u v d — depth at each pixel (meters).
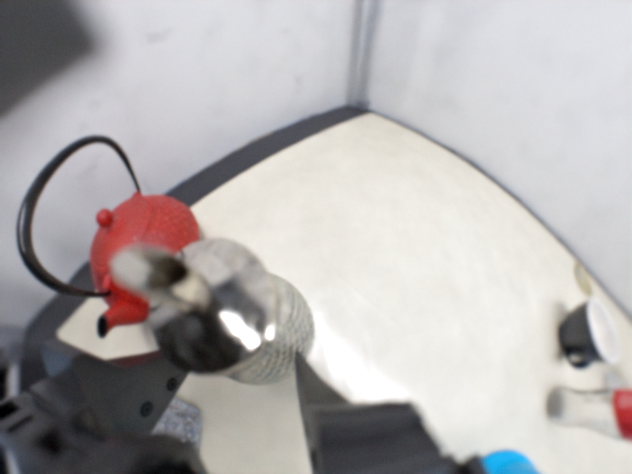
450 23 0.185
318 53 0.297
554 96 0.139
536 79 0.148
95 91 0.099
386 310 0.182
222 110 0.256
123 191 0.200
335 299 0.187
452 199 0.275
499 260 0.214
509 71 0.175
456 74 0.250
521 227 0.253
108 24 0.065
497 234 0.240
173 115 0.200
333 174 0.288
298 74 0.309
